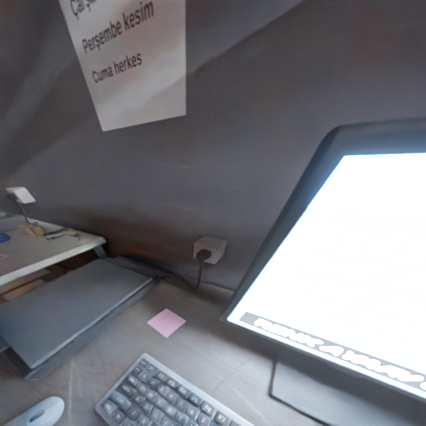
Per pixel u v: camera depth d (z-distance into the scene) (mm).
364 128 69
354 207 89
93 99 283
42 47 260
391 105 157
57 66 271
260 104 196
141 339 371
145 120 269
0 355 349
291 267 138
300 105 183
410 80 144
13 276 461
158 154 303
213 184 297
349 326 158
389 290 114
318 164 83
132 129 291
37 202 737
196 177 302
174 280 551
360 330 156
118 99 264
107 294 418
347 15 136
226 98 206
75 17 215
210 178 291
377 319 137
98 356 341
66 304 392
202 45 183
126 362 329
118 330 393
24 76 311
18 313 372
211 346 352
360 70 151
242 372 308
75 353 348
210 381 297
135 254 666
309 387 275
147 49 206
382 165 73
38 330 332
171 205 381
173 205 378
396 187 76
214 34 174
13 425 232
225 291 497
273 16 151
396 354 157
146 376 288
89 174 433
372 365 187
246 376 302
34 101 343
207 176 291
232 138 233
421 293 106
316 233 108
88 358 338
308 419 250
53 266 1546
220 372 309
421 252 90
